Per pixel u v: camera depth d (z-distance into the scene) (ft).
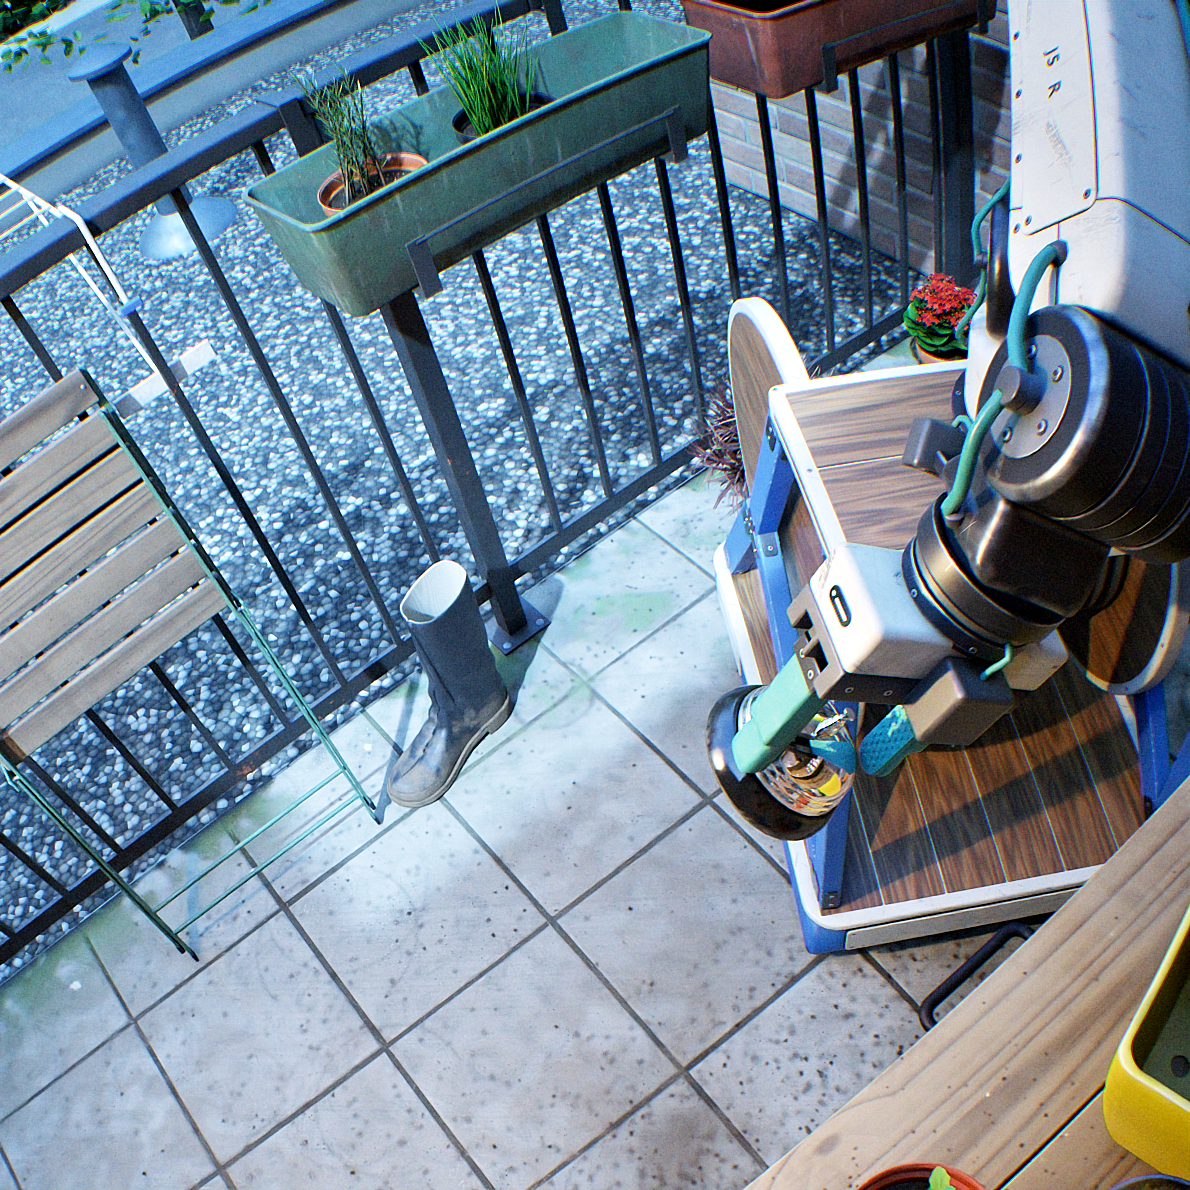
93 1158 5.837
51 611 4.506
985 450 1.170
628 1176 5.017
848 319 6.945
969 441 1.138
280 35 11.100
